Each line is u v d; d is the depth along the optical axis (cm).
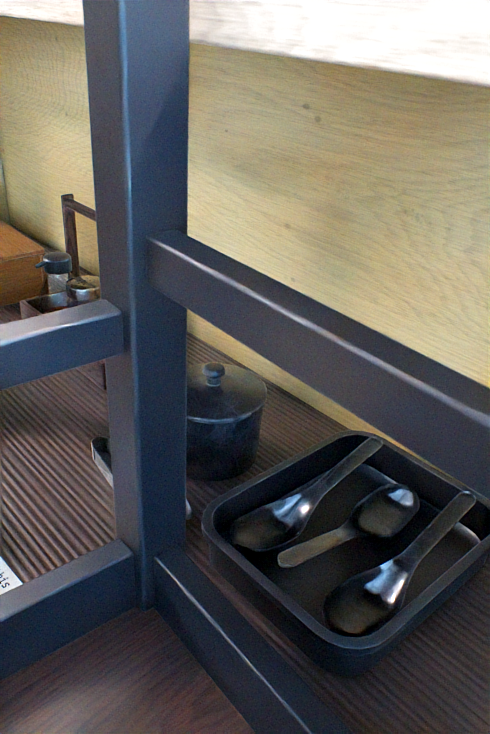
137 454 36.1
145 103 27.5
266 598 45.7
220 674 37.5
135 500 38.0
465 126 48.8
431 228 53.6
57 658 39.5
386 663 44.2
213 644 37.0
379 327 60.9
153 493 38.1
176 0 26.5
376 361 20.9
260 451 63.9
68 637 40.0
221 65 66.1
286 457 63.3
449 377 20.2
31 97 98.4
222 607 37.3
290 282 68.1
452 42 21.0
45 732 35.5
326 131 58.7
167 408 35.9
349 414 67.5
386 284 58.8
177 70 27.8
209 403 56.6
